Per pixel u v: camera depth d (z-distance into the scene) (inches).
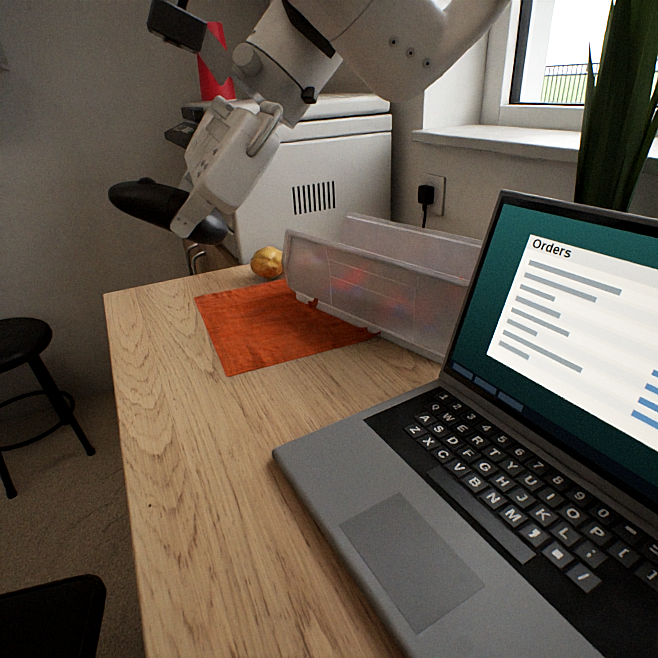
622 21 18.34
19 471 59.08
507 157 32.45
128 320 30.24
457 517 14.82
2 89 53.27
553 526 14.34
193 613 13.16
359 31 12.81
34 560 47.62
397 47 13.04
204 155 15.23
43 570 46.56
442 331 23.17
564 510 14.77
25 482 57.34
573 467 16.24
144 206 16.13
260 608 13.19
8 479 54.44
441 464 16.85
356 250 25.31
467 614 12.15
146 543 15.28
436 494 15.67
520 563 13.28
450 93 39.63
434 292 22.65
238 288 33.97
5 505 54.26
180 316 30.37
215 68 15.20
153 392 22.89
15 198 58.11
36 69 53.87
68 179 59.78
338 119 38.11
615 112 19.81
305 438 18.46
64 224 61.69
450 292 21.91
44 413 69.63
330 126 37.96
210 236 16.99
